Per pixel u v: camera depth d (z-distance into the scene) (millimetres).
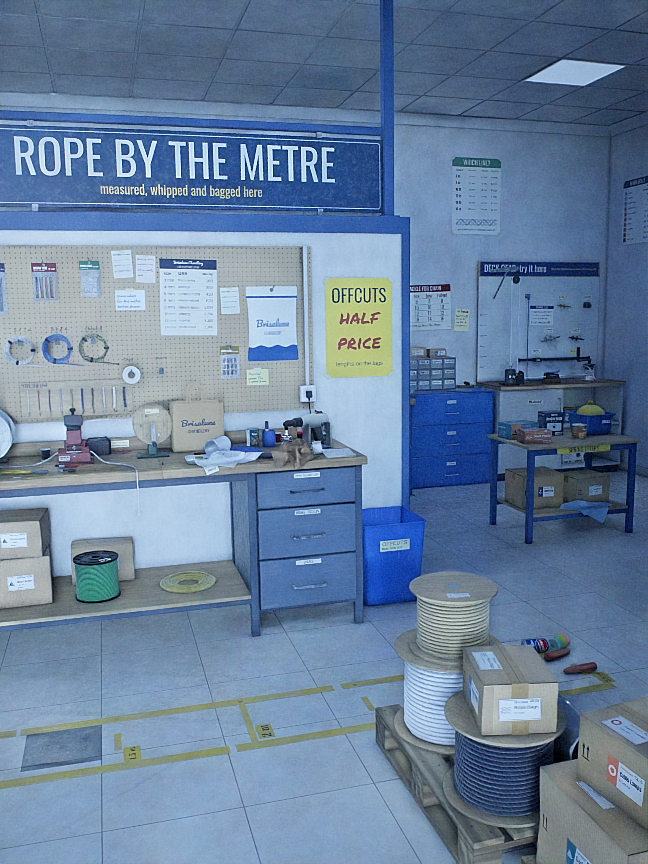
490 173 7322
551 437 5343
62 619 3614
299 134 6789
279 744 2902
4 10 4422
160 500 4289
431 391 7150
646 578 4620
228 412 4300
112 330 4069
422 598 2577
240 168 4175
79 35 4861
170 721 3079
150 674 3489
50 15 4516
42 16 4533
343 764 2767
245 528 3961
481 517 6057
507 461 7263
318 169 4290
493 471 5774
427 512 6237
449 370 7257
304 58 5409
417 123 7046
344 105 6673
